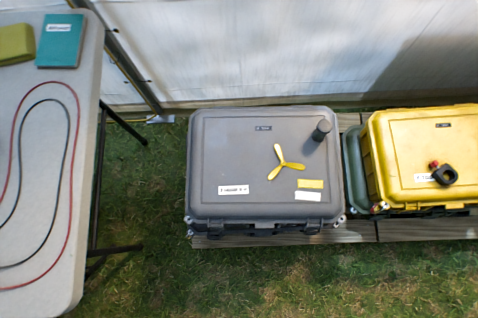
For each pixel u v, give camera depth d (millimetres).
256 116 798
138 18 809
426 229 1123
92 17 685
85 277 1036
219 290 1231
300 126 787
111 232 1302
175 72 1084
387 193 820
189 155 811
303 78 1161
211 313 1211
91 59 659
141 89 1185
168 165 1353
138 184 1349
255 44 941
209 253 1267
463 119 844
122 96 1252
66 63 645
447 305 1190
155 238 1289
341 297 1209
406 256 1239
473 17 853
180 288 1238
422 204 820
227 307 1214
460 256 1232
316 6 790
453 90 1306
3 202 588
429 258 1234
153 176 1355
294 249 1260
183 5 770
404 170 815
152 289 1239
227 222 766
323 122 712
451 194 799
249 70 1090
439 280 1213
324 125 709
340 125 1232
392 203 823
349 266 1235
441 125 842
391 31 902
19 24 663
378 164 850
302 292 1219
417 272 1222
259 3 773
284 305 1209
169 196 1331
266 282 1232
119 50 942
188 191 788
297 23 852
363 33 906
